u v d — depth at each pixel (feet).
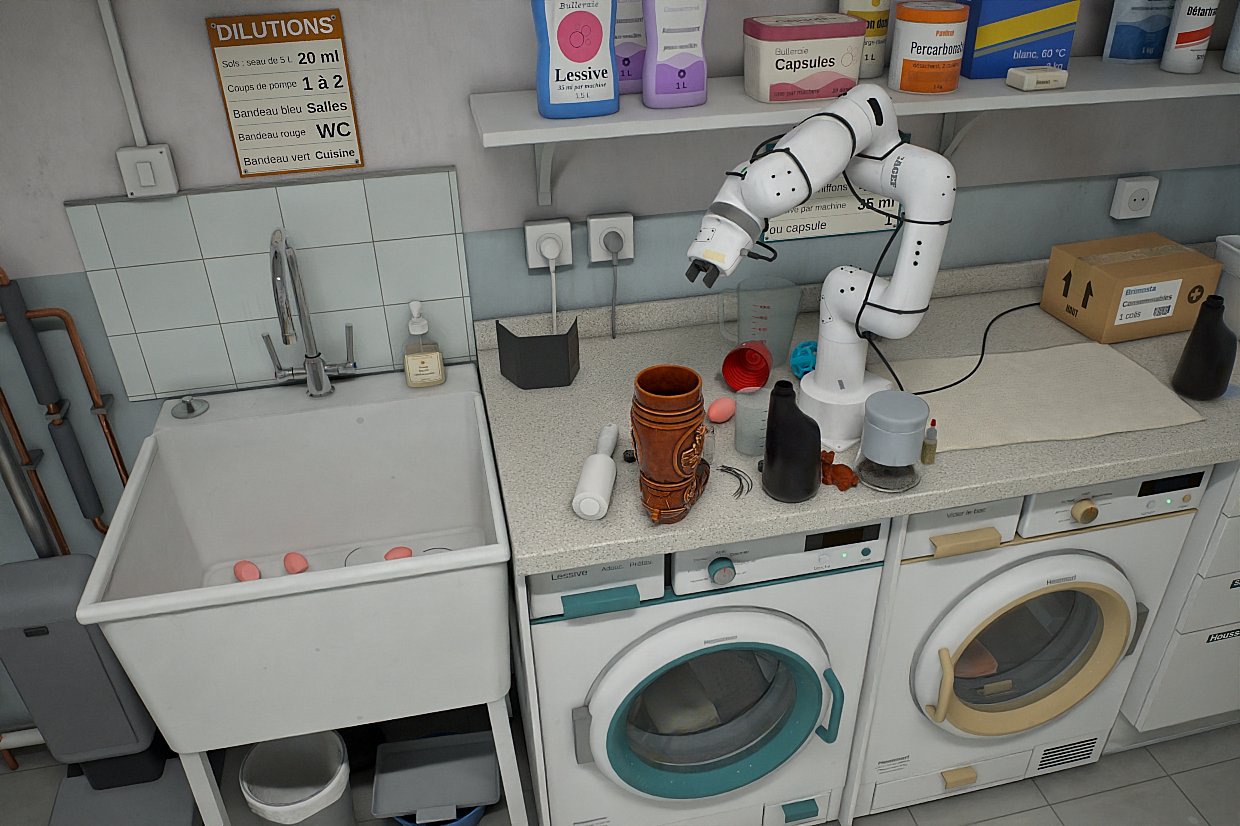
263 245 5.436
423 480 6.020
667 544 4.441
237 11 4.802
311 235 5.468
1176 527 5.506
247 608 4.353
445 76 5.194
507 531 4.870
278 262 4.802
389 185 5.417
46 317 5.389
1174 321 6.006
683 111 4.808
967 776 6.256
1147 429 5.088
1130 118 6.253
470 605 4.648
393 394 5.788
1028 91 5.094
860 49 4.888
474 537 6.183
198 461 5.630
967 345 5.978
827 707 5.457
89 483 5.793
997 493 4.745
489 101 5.096
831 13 5.063
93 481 5.988
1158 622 6.043
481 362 5.913
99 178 5.069
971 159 6.158
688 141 5.687
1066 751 6.514
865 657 5.512
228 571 5.932
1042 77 5.055
